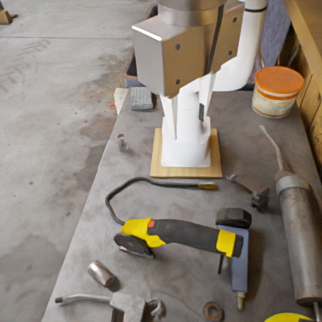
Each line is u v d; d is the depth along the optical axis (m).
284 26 0.898
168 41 0.280
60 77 2.766
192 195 0.705
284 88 0.813
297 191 0.621
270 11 1.096
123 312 0.523
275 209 0.668
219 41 0.333
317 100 0.848
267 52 1.062
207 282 0.564
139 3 3.981
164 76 0.303
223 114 0.909
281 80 0.841
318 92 0.845
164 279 0.572
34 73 2.839
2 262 1.531
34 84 2.703
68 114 2.369
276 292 0.546
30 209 1.751
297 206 0.598
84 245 0.629
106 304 0.546
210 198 0.697
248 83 1.020
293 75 0.855
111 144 0.841
